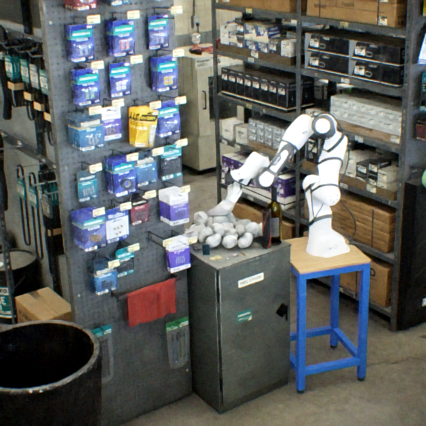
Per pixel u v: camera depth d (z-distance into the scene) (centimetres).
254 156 400.2
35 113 392.8
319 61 475.4
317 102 539.3
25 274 463.3
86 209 345.2
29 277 468.2
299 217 524.1
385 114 443.4
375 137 453.3
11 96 400.0
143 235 371.0
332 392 414.5
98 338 338.4
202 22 778.5
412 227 440.4
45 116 362.1
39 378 358.7
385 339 462.4
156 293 373.6
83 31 318.4
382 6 424.9
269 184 393.4
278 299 398.4
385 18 424.9
